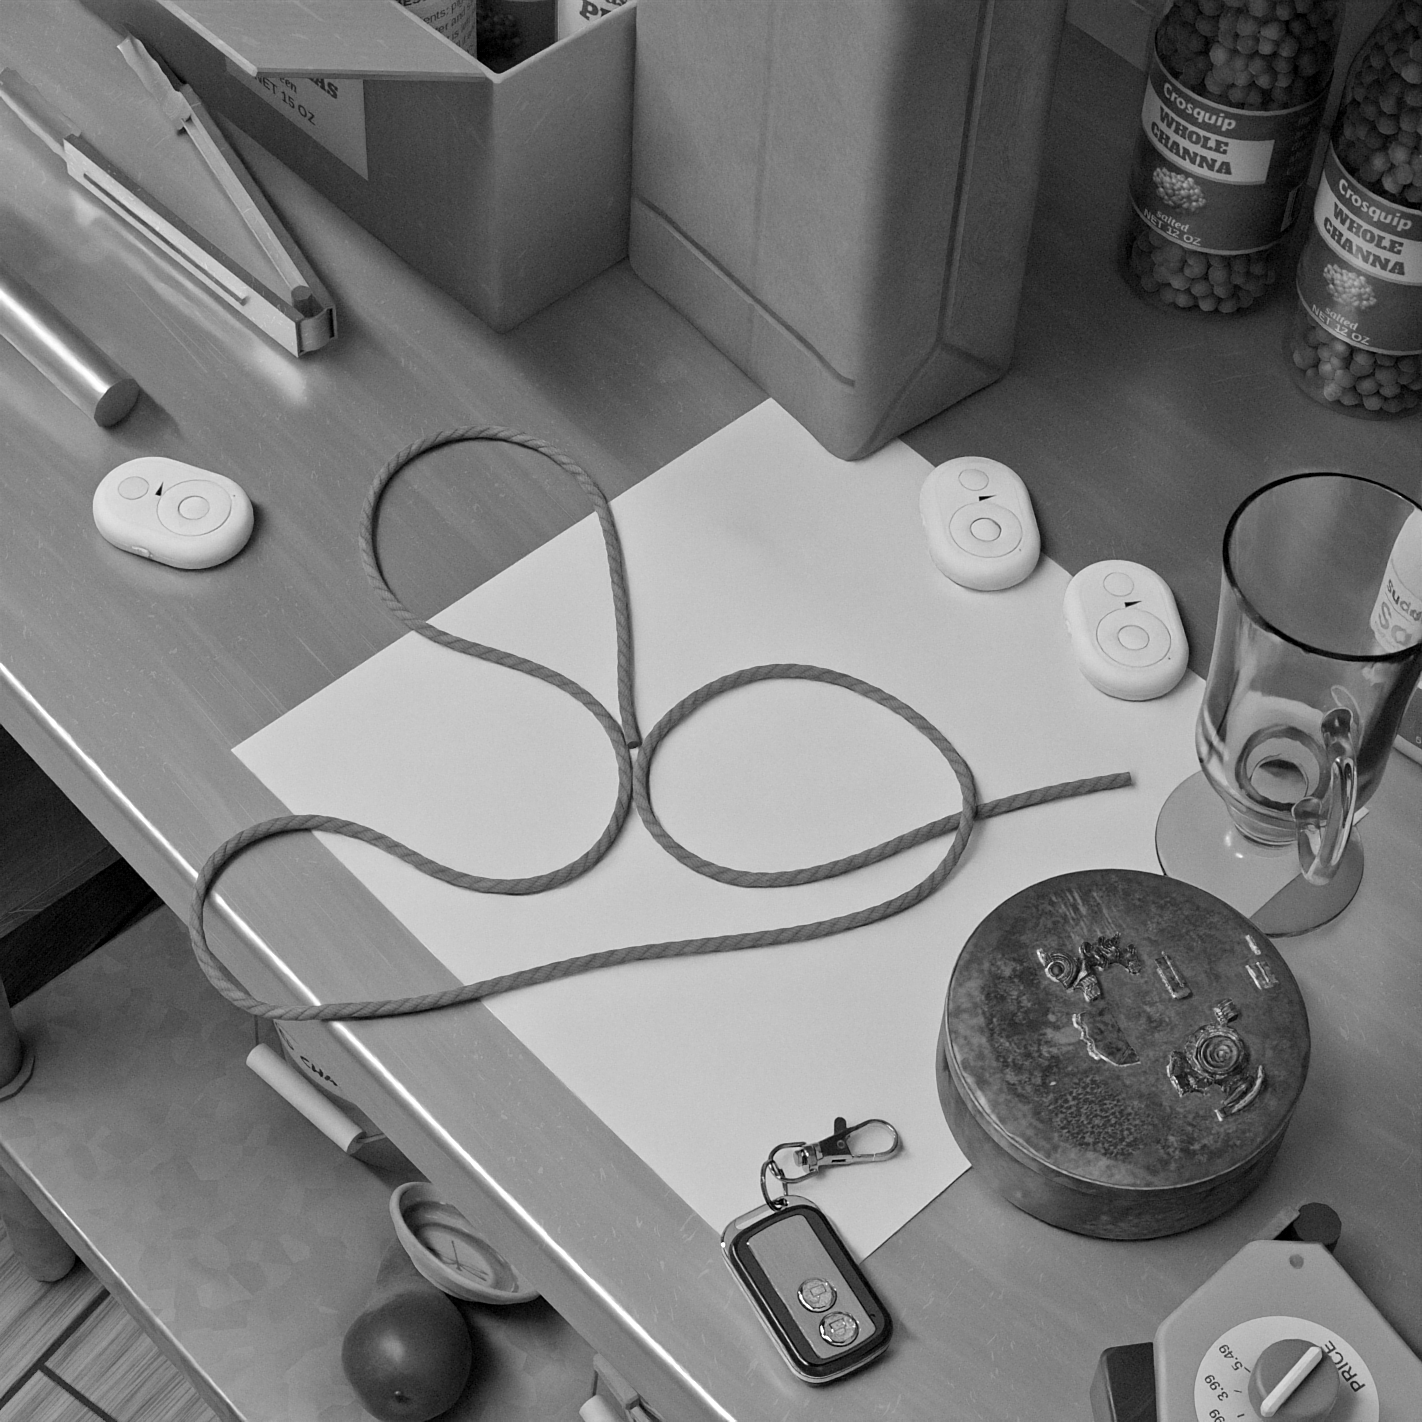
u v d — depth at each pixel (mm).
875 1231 866
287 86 1116
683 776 972
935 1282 858
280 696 973
